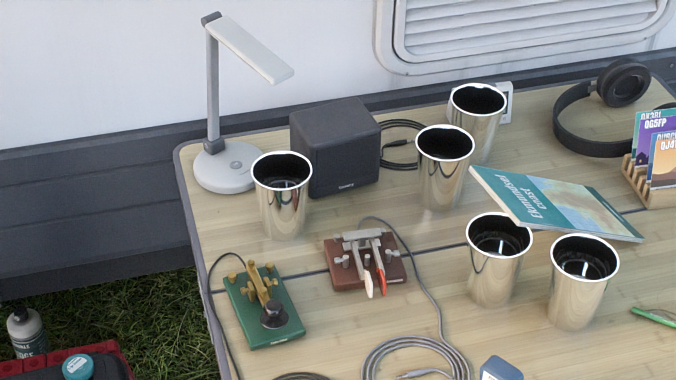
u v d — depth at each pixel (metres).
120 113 1.347
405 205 1.250
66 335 1.959
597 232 1.141
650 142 1.266
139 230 1.479
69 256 1.474
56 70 1.273
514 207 1.085
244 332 1.063
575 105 1.432
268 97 1.402
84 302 1.995
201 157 1.292
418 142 1.210
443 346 1.064
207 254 1.174
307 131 1.207
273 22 1.319
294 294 1.124
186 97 1.361
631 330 1.088
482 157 1.305
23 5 1.198
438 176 1.191
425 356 1.055
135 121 1.364
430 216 1.234
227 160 1.287
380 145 1.238
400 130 1.377
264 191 1.133
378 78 1.436
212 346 1.942
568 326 1.078
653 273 1.160
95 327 1.977
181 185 1.275
